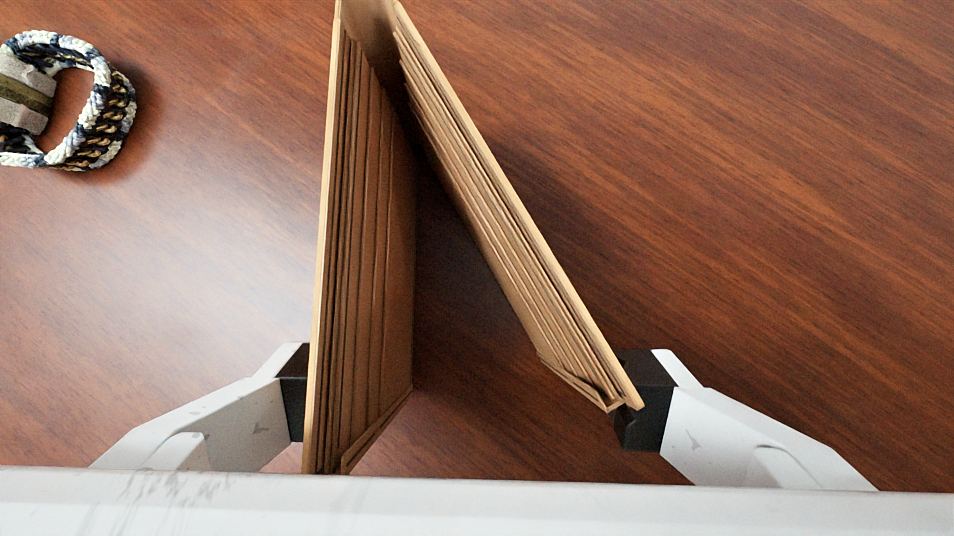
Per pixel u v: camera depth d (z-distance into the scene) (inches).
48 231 7.01
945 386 6.09
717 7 7.23
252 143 7.13
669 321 6.39
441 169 5.39
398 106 5.63
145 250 6.89
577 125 6.97
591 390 3.22
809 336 6.28
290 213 6.90
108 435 6.42
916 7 7.09
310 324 6.59
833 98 6.88
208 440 2.75
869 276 6.39
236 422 2.91
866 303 6.33
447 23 7.37
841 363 6.20
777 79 6.97
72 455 6.39
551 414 6.23
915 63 6.92
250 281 6.74
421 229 6.77
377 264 4.28
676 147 6.84
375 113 4.26
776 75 6.98
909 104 6.81
